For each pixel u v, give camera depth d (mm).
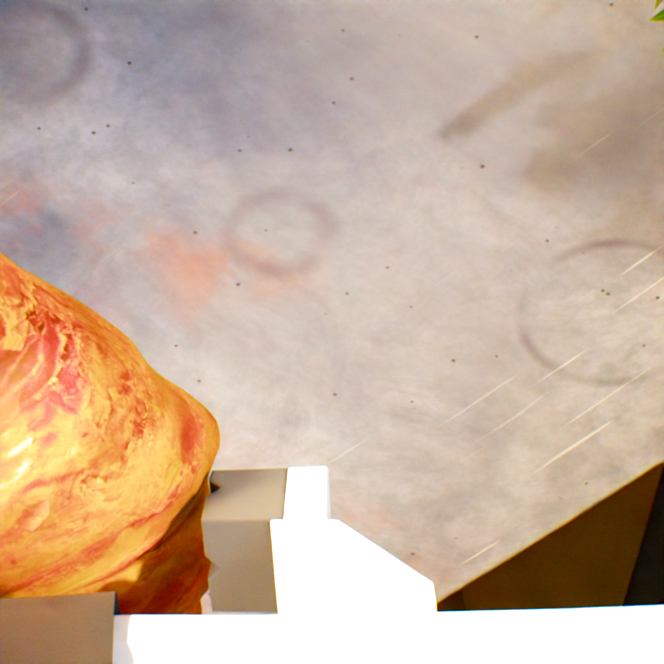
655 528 1228
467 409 499
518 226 473
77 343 136
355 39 448
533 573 1232
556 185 467
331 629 107
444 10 444
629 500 1203
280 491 149
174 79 454
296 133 461
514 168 465
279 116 458
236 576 146
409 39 448
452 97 455
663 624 105
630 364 492
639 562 1242
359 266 479
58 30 447
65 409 131
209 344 490
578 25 445
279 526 140
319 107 457
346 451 506
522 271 479
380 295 483
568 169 465
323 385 496
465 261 478
